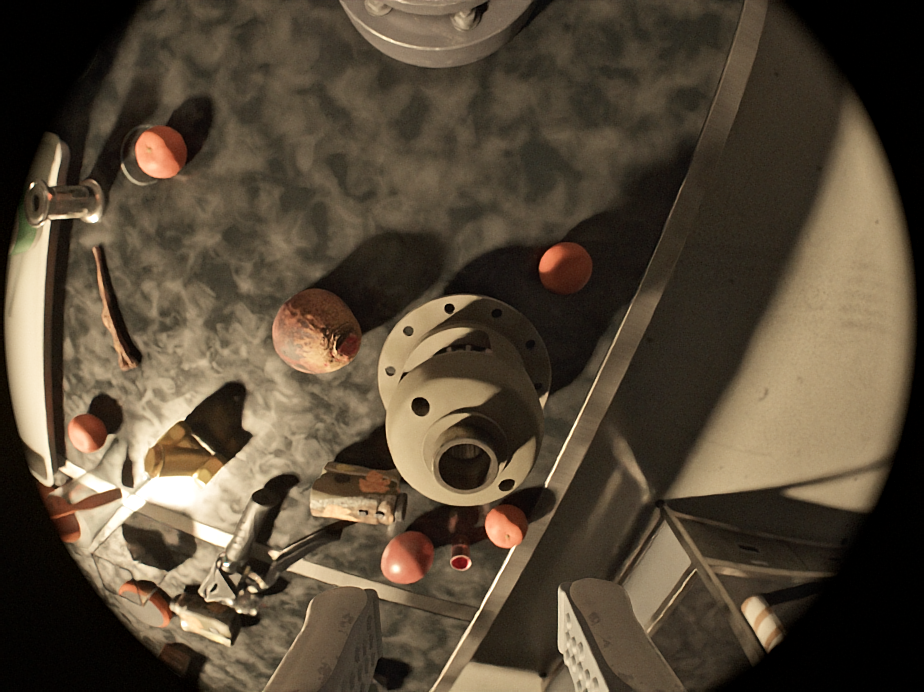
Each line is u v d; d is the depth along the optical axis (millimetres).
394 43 330
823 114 1103
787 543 1393
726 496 1448
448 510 497
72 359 452
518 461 283
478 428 269
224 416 468
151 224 412
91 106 377
